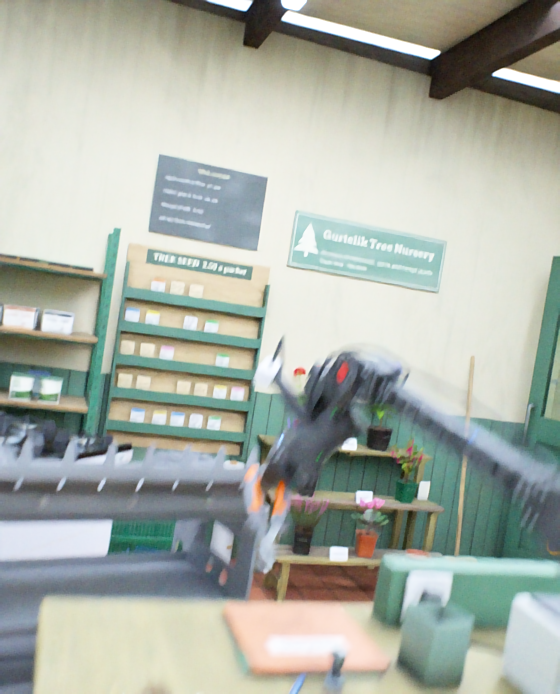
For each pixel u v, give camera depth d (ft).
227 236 12.828
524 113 14.520
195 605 3.895
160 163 12.352
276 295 13.263
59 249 12.023
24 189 11.771
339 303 13.662
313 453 3.335
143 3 12.075
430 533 13.101
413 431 14.406
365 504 12.304
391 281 13.888
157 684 3.028
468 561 4.270
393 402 3.040
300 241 13.247
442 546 14.866
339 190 13.453
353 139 13.446
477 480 14.981
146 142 12.297
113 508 4.737
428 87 13.819
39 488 4.386
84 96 11.923
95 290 12.263
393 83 13.590
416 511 13.796
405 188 13.865
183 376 12.797
